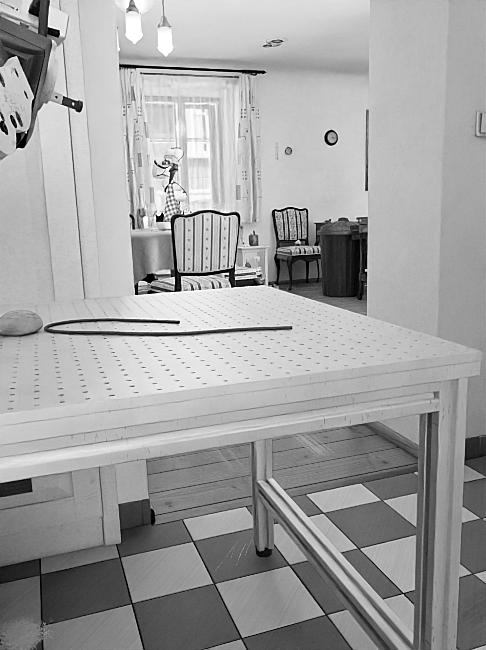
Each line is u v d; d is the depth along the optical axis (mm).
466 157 1893
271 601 1383
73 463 622
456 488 798
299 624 1304
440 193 1892
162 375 695
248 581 1460
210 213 3610
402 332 883
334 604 1365
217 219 3643
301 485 1954
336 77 6877
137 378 686
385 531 1663
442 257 1930
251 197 6556
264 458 1517
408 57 1979
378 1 2109
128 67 5983
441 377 745
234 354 784
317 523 1718
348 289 5905
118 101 1518
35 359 794
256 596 1403
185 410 642
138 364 750
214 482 1997
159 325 1002
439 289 1949
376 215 2253
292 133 6819
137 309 1176
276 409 689
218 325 985
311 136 6902
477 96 1868
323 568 1180
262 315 1063
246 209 6671
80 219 1461
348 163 7118
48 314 1152
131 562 1557
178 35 5296
